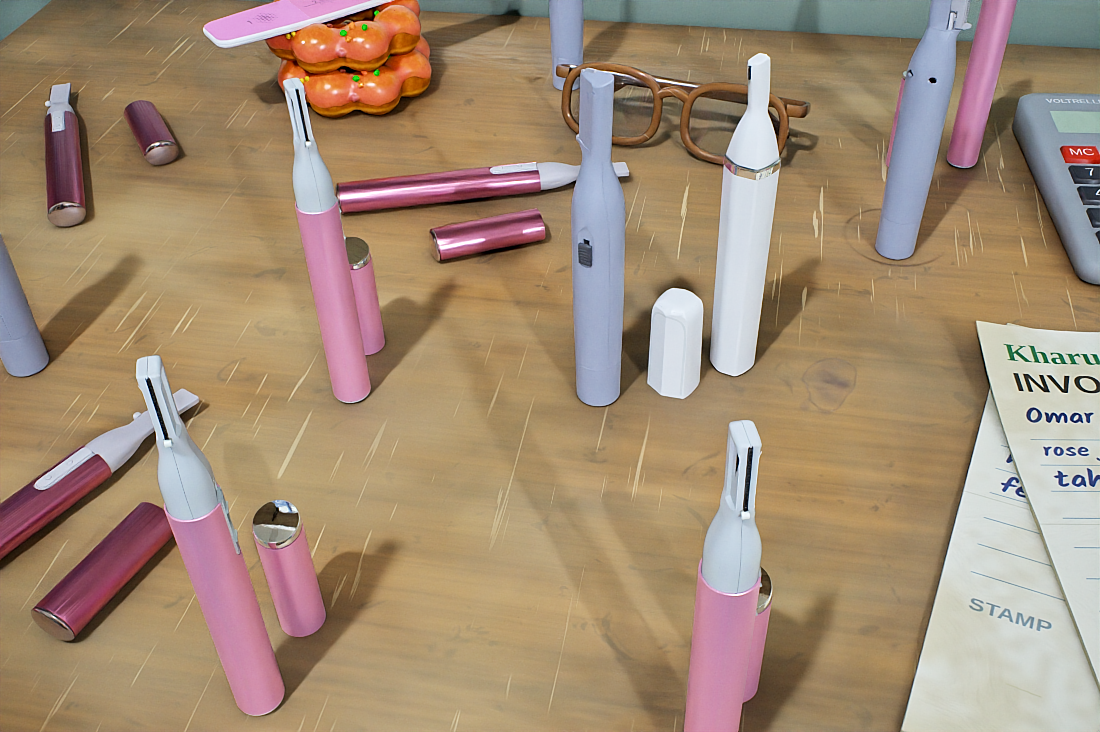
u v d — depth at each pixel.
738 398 0.452
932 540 0.395
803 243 0.531
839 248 0.527
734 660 0.285
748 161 0.397
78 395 0.464
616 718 0.346
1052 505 0.399
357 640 0.370
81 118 0.642
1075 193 0.530
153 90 0.665
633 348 0.477
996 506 0.403
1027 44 0.685
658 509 0.409
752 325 0.447
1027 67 0.658
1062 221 0.523
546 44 0.697
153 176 0.592
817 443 0.432
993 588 0.376
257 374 0.471
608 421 0.444
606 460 0.428
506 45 0.698
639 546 0.396
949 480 0.416
